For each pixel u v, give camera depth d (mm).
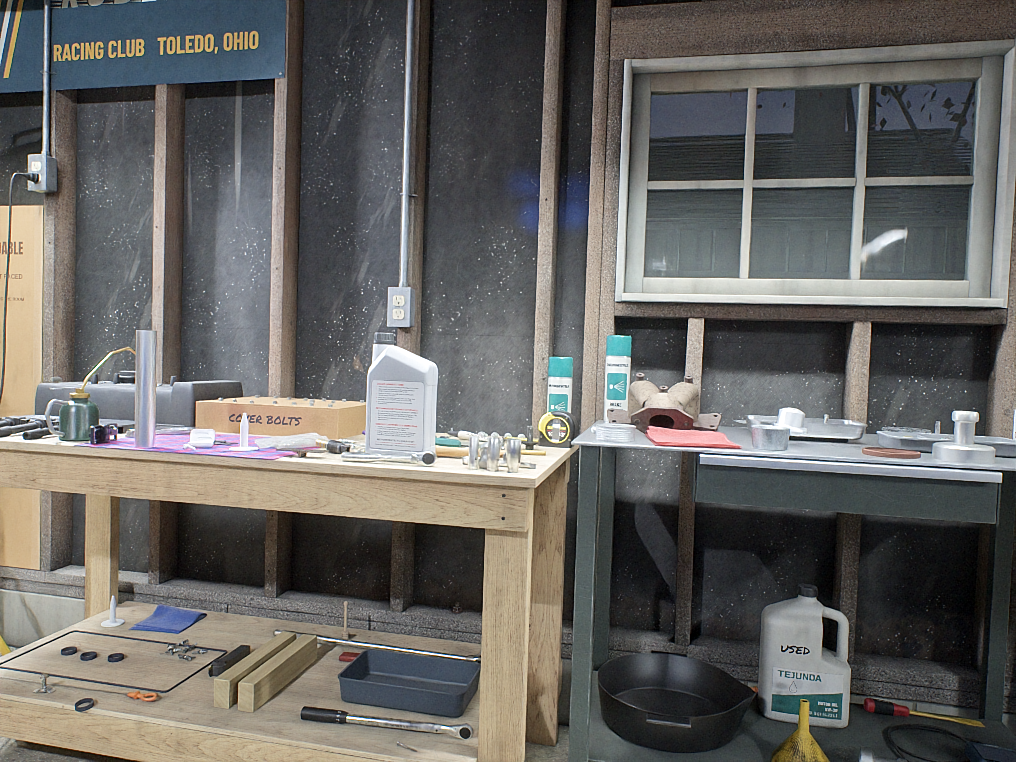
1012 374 1793
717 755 1560
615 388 1897
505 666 1460
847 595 1891
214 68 2234
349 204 2250
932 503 1335
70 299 2456
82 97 2445
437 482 1439
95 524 2243
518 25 2123
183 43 2255
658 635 2047
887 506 1351
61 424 1663
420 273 2189
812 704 1695
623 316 2013
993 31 1780
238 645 1998
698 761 1534
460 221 2176
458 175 2172
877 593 1958
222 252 2351
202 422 1933
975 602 1901
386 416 1510
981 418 1891
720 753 1568
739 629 2039
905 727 1699
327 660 1921
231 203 2338
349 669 1754
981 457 1326
